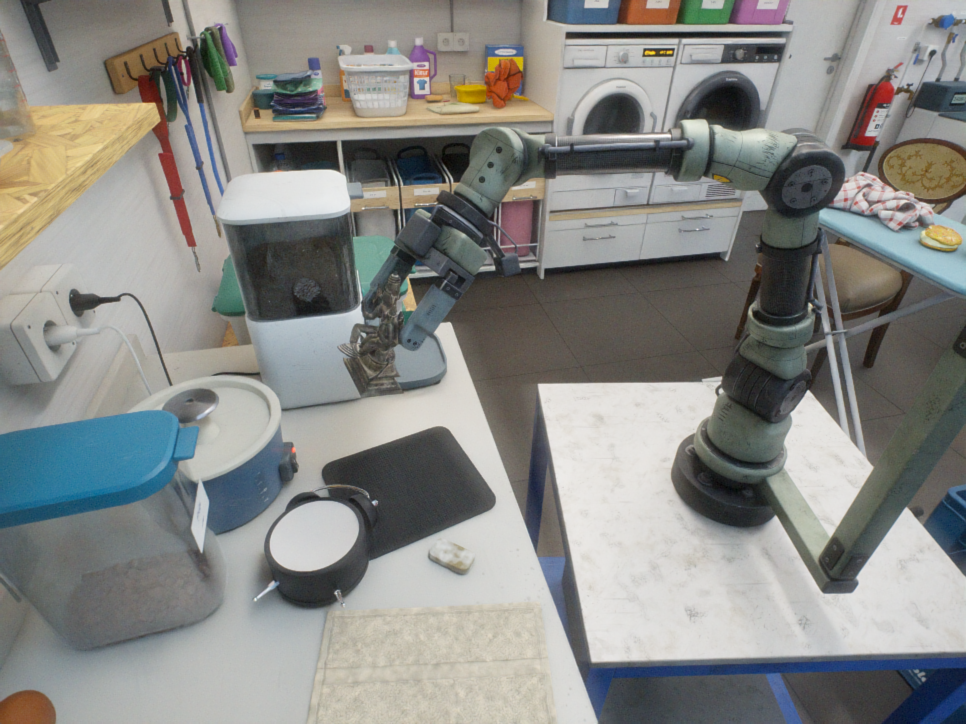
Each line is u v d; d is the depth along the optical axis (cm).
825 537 71.4
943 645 68.9
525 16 294.3
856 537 61.8
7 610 58.2
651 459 94.7
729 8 266.1
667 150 55.9
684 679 109.9
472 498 75.3
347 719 52.9
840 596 74.2
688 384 112.3
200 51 177.3
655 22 260.9
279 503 74.6
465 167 329.4
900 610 72.7
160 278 120.6
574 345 266.2
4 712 45.4
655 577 76.1
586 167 57.7
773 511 82.8
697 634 69.6
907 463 54.7
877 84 362.1
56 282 70.5
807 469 93.3
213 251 168.2
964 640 69.5
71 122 49.7
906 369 254.2
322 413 89.9
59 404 76.0
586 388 110.6
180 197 124.4
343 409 90.8
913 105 382.6
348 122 252.0
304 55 287.4
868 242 149.2
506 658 57.8
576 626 120.7
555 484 91.0
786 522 74.5
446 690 55.2
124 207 106.2
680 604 72.9
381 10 284.2
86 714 53.2
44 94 82.3
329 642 58.9
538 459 119.7
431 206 286.6
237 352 103.8
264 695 54.9
